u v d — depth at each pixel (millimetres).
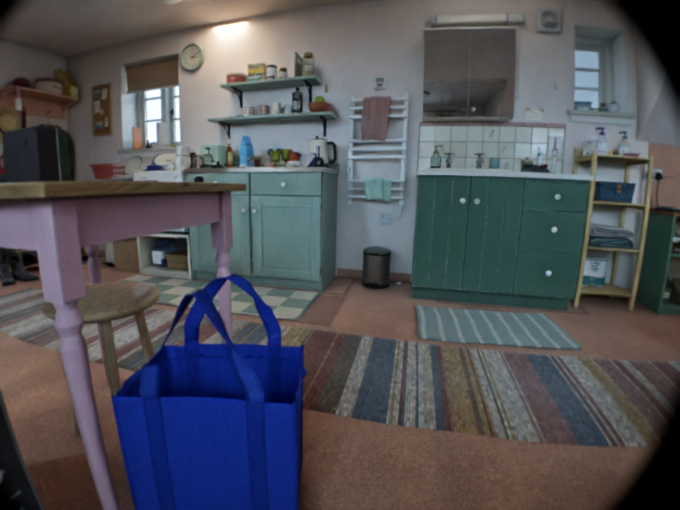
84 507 718
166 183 688
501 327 1849
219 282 735
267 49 2753
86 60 3271
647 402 1081
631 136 2144
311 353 1558
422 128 2538
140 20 2691
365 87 2603
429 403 1189
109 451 919
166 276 2858
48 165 708
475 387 1280
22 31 2529
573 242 1983
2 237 540
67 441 937
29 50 2905
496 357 1514
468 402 1187
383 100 2485
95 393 1198
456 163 2517
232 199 2546
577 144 2267
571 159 2297
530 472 853
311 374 1382
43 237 491
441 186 2145
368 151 2686
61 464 843
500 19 2189
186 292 2440
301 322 1926
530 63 2255
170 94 3389
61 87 3114
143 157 3269
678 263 2149
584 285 2253
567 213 1965
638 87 2040
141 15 2604
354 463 922
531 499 763
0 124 2685
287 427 592
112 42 3089
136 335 1704
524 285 2109
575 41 2306
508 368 1414
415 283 2299
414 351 1584
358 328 1853
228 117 2746
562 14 2122
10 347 1489
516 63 2282
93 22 2627
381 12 2465
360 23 2522
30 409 1061
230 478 616
